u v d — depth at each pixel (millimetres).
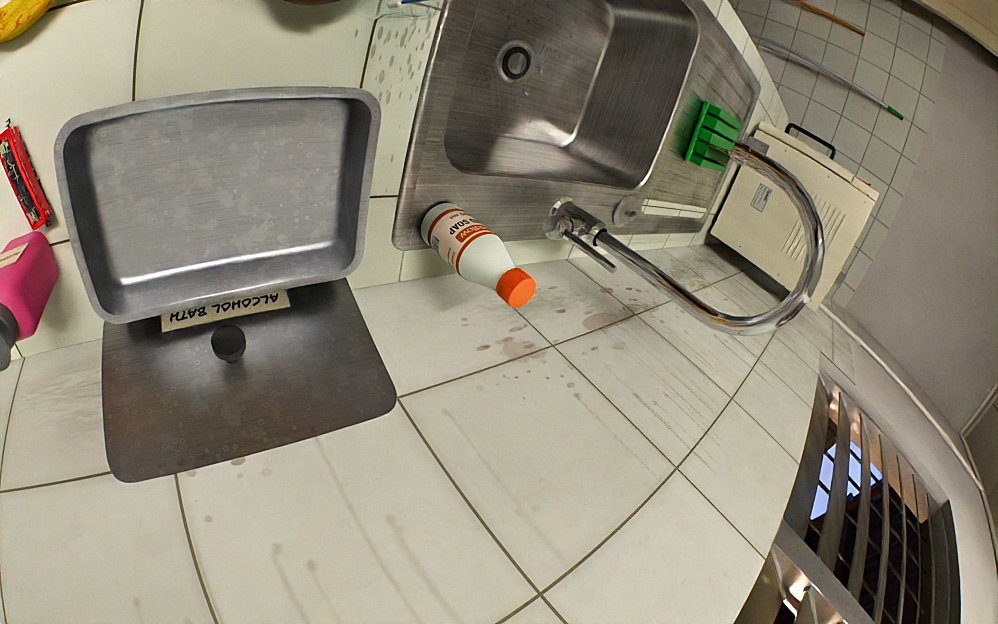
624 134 646
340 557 195
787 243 814
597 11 539
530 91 598
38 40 68
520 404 350
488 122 596
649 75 566
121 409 194
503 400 349
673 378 445
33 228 134
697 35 462
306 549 191
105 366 203
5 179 102
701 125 627
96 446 171
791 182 274
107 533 130
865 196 585
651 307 592
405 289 452
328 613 161
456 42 296
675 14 456
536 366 400
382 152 336
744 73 616
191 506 180
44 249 153
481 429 315
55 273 172
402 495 246
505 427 323
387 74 286
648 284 668
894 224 1011
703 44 479
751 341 610
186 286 260
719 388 453
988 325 546
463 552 221
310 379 292
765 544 252
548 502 269
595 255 433
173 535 158
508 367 388
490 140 579
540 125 663
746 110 742
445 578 202
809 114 1254
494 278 353
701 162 659
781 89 1334
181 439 209
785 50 1218
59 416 166
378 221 385
